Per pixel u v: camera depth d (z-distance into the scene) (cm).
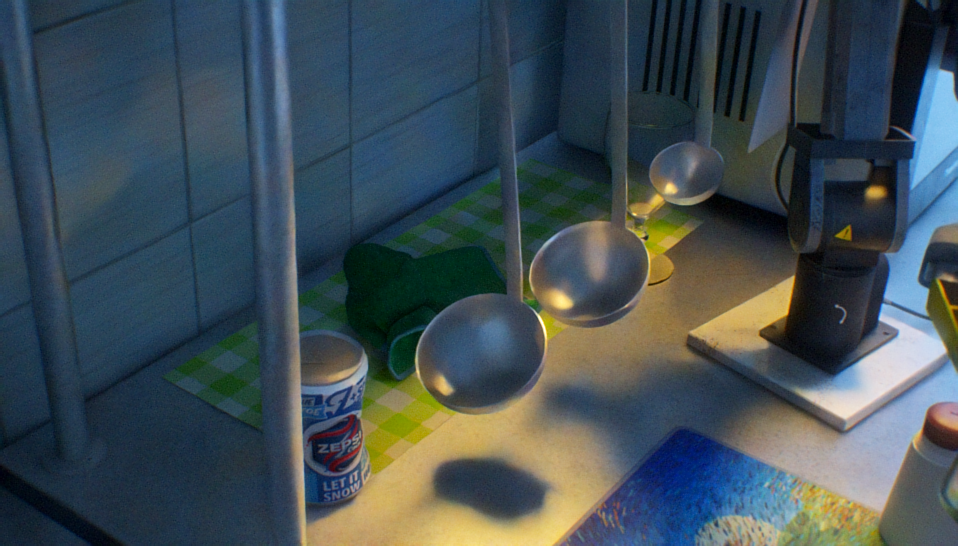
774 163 112.8
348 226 129.5
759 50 129.3
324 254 127.9
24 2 81.4
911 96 122.0
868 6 104.0
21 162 86.0
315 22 115.3
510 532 95.1
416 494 98.1
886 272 114.4
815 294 110.8
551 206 137.6
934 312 68.3
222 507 96.0
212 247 114.3
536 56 147.6
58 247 90.3
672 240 132.6
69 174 98.6
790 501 98.8
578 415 107.3
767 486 100.1
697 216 137.4
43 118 85.8
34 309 92.6
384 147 129.9
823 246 108.0
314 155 121.4
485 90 141.3
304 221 123.6
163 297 111.4
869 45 104.7
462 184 144.0
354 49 121.0
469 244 130.1
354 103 123.7
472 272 123.1
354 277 120.2
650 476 100.5
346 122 123.6
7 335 99.0
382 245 121.2
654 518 96.5
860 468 103.1
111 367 109.2
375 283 118.7
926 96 123.4
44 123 86.1
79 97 96.9
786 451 104.5
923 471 91.1
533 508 97.4
